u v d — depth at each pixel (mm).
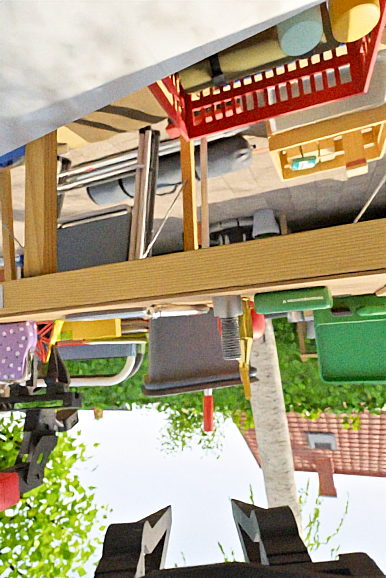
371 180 2054
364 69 637
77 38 198
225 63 688
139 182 1206
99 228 1215
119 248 1144
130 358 972
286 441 2514
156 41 205
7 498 470
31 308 373
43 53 207
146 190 1188
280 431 2505
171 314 400
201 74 709
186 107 796
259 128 1378
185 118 783
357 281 301
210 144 1470
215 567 121
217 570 121
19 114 262
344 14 447
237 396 3229
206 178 1080
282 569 122
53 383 565
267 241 284
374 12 447
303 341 2925
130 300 327
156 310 369
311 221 2874
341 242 263
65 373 604
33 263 409
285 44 488
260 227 2390
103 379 982
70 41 200
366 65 619
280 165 1410
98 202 1698
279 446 2481
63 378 604
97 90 243
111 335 667
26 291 377
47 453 545
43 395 569
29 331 493
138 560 149
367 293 601
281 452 2474
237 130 1334
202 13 189
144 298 322
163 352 565
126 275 332
